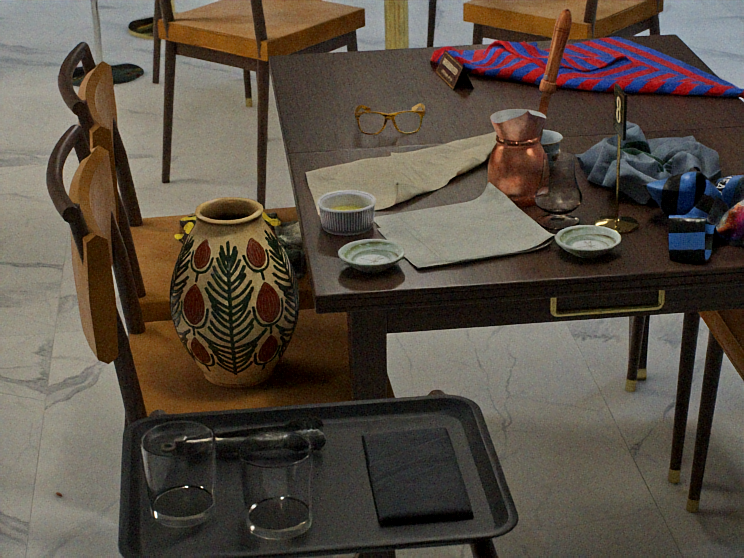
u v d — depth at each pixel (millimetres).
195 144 5320
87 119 2988
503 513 1884
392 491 1932
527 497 3368
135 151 5276
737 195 2619
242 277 2683
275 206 4824
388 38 5386
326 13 4877
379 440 2046
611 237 2565
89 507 3376
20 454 3575
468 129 3078
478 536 1834
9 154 5284
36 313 4213
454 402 2119
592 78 3292
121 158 3383
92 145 2988
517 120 2674
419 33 6389
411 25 6492
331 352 2902
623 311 2522
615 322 4081
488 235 2614
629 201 2739
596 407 3698
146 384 2812
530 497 3368
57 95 5817
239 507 1930
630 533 3239
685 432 3365
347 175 2859
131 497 1931
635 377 3741
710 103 3179
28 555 3223
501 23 4874
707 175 2815
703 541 3206
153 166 5149
